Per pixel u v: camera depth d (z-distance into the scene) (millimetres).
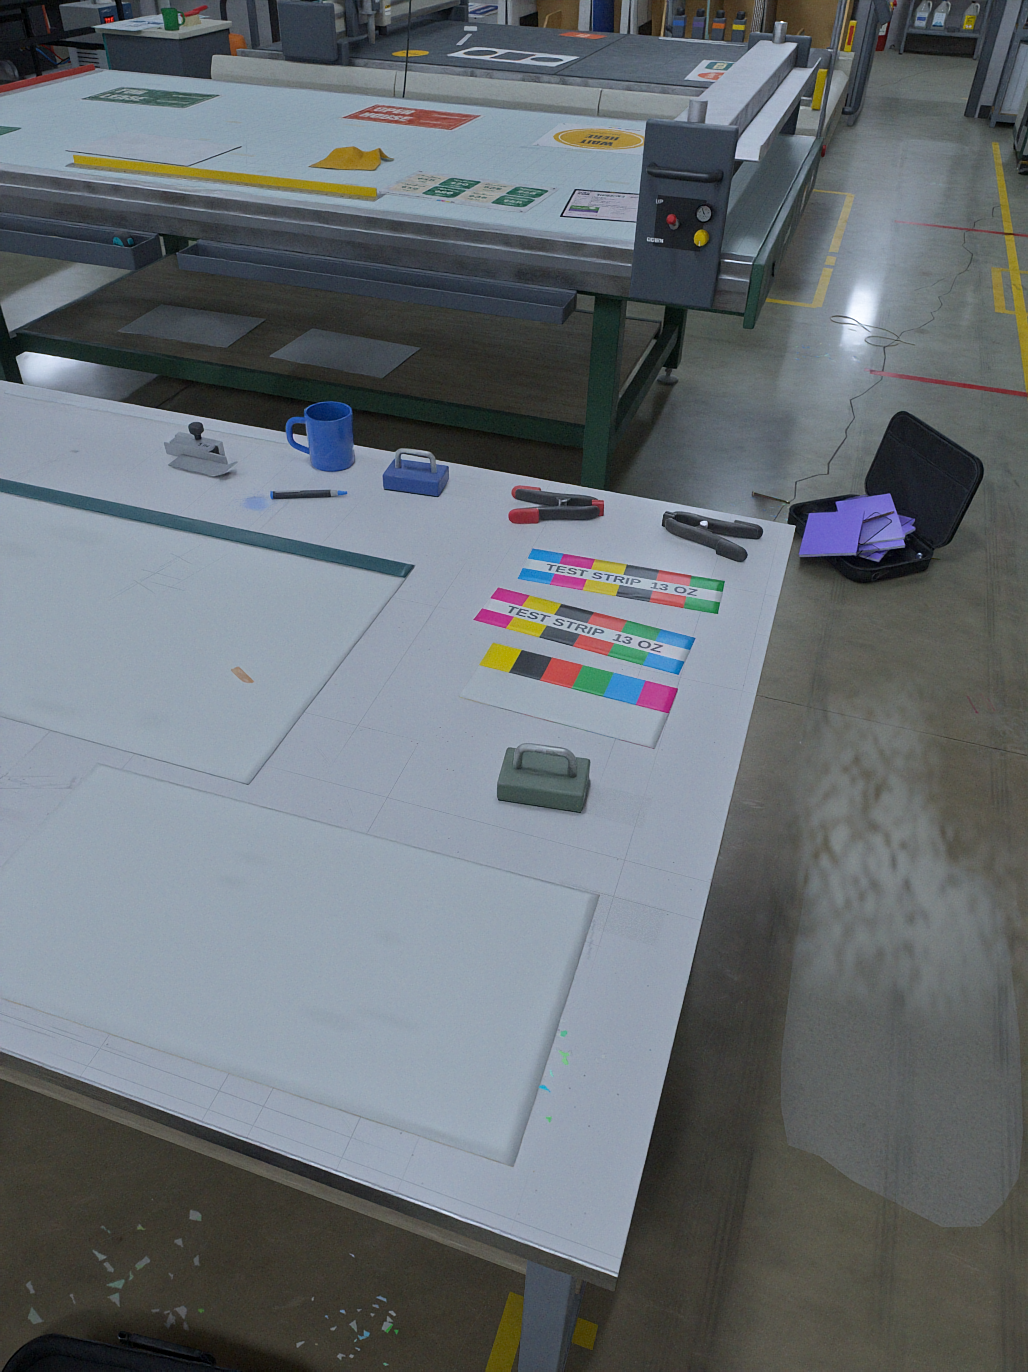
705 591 1511
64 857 1088
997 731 2593
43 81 4123
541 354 3751
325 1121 872
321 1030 937
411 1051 923
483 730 1262
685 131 2389
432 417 3430
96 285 4987
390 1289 1556
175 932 1017
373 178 3093
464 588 1503
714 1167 1713
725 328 4751
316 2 5089
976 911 2145
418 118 3780
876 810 2366
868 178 7055
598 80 5006
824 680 2736
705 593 1507
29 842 1103
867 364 4455
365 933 1022
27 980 970
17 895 1048
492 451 3724
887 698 2683
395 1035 935
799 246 5781
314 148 3376
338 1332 1509
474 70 5152
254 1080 898
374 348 3747
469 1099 889
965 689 2721
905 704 2666
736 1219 1649
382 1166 843
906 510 3228
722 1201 1670
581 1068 915
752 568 1565
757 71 3095
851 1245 1622
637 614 1463
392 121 3728
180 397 4015
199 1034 931
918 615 2982
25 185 3090
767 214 2893
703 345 4579
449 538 1610
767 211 2918
